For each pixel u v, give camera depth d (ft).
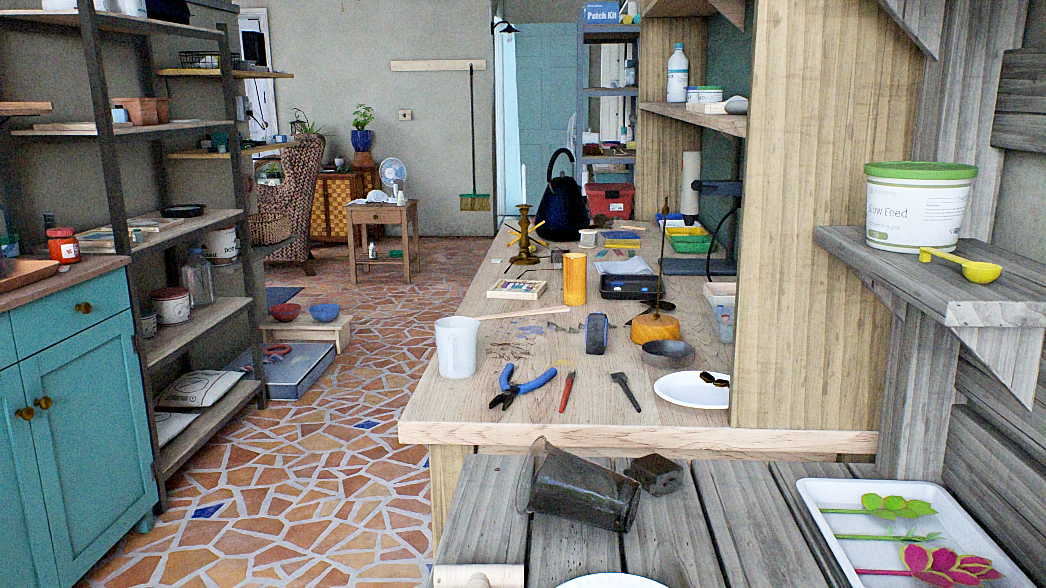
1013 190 2.706
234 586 7.205
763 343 3.432
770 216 3.285
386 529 8.096
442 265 20.313
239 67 11.521
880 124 3.158
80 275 6.743
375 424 10.637
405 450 9.856
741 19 6.708
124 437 7.549
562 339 4.835
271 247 12.516
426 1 22.610
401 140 23.710
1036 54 2.463
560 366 4.363
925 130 2.855
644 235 8.234
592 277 6.421
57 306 6.523
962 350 2.904
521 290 5.876
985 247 2.647
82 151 8.878
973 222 2.803
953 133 2.729
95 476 7.102
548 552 2.725
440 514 3.845
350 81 23.359
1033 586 2.395
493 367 4.360
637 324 4.713
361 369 12.752
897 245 2.573
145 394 8.097
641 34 8.595
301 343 13.236
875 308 3.356
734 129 3.577
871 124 3.161
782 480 3.206
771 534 2.821
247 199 13.325
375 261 18.486
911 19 2.722
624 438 3.598
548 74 26.734
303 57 23.274
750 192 3.265
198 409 10.073
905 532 2.806
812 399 3.484
